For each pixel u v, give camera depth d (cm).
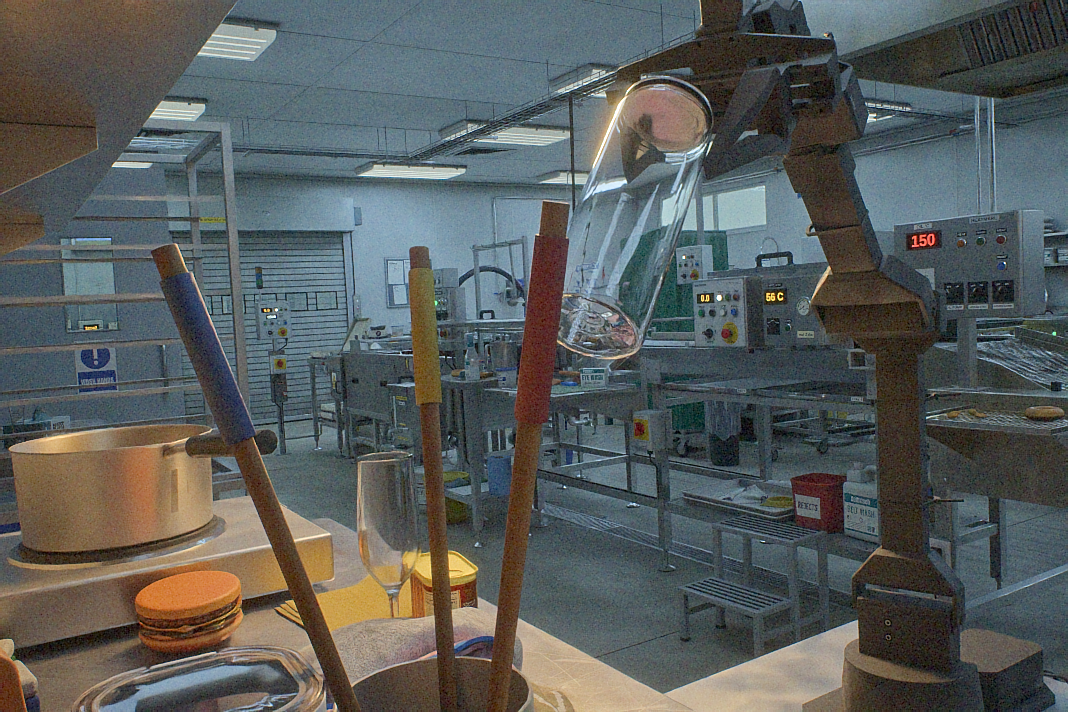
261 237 1053.3
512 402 605.7
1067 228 830.0
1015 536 432.6
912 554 86.3
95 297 220.4
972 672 83.9
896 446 86.7
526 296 474.0
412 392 565.5
